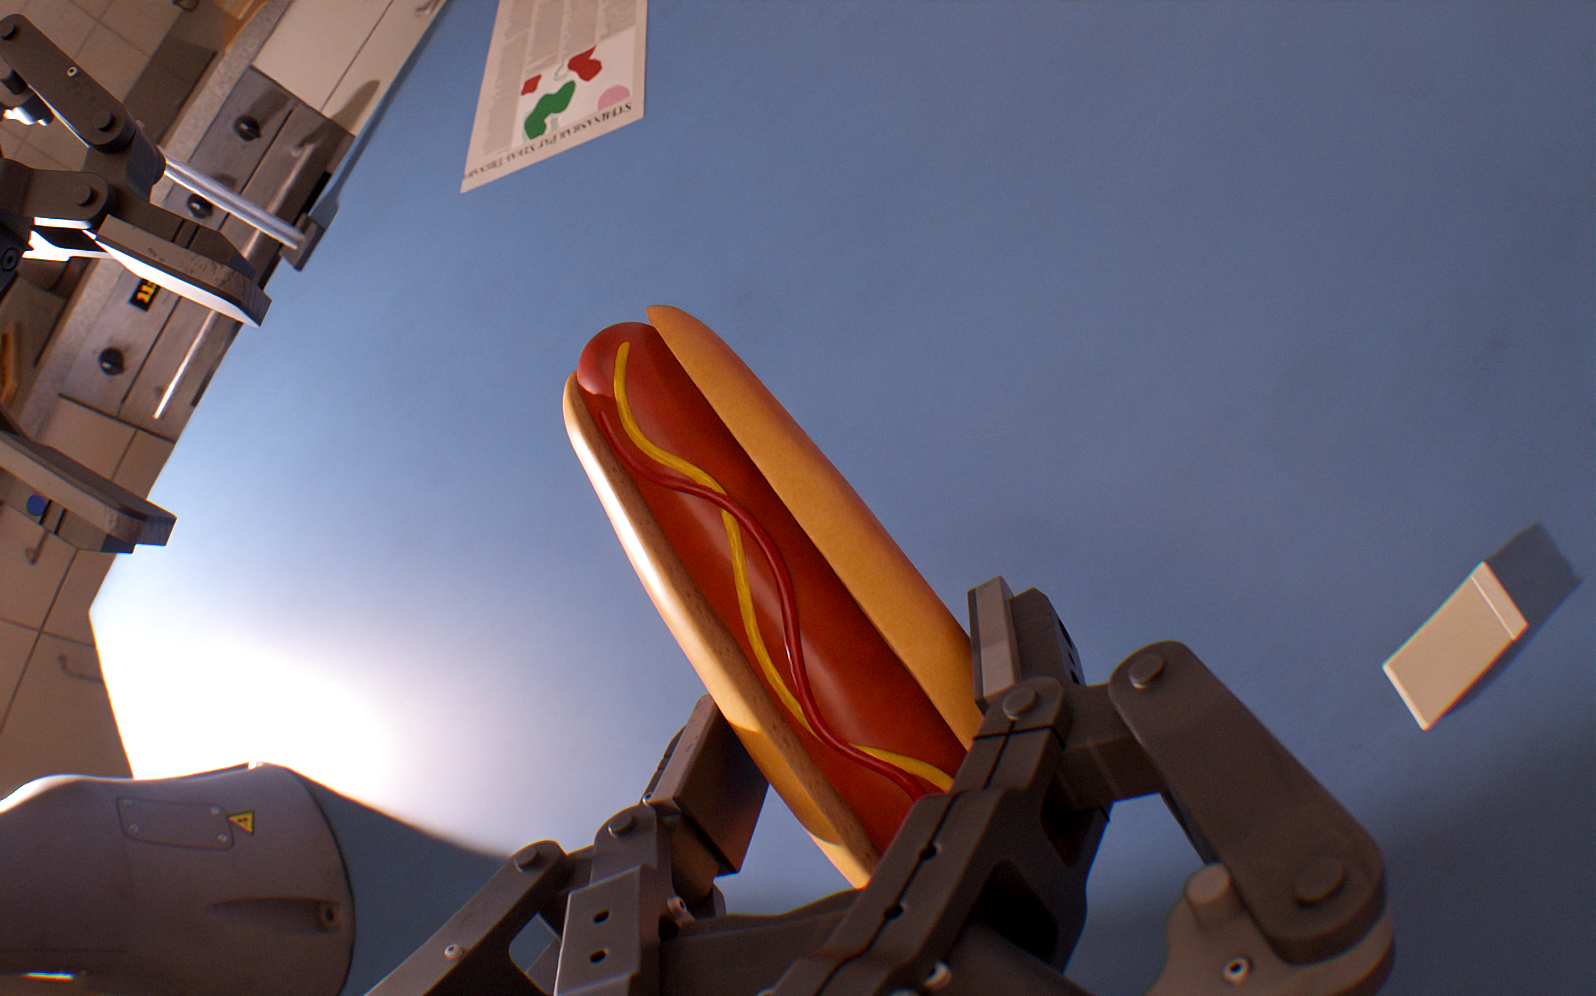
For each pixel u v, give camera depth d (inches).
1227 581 9.51
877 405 15.70
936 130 18.57
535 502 19.65
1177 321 12.62
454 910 13.12
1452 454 7.76
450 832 14.71
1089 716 3.00
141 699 24.54
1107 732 2.79
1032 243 15.47
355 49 49.91
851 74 21.26
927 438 14.61
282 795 16.89
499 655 17.37
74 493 4.80
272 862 14.29
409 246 30.10
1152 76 15.51
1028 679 3.42
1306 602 8.36
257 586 24.35
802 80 22.29
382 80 51.41
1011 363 14.38
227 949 11.45
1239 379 11.27
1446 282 9.22
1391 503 8.19
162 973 10.08
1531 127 8.87
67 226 6.03
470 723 16.53
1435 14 11.32
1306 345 10.69
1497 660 5.06
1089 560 11.30
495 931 3.18
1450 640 5.93
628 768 13.76
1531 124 8.89
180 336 43.90
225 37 45.35
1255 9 14.49
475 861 13.86
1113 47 16.52
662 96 25.71
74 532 4.76
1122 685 2.87
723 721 5.04
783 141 21.50
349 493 24.25
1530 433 6.72
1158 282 13.25
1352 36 12.59
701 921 2.79
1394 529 7.91
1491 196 9.12
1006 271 15.52
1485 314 8.37
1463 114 10.15
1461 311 8.77
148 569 29.41
